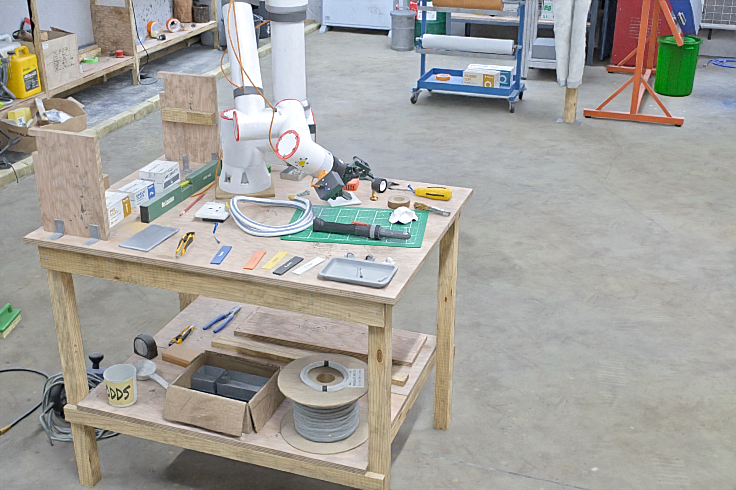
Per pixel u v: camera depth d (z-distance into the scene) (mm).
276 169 2871
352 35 8389
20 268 4075
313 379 2444
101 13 6602
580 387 3223
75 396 2620
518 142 5639
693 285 3922
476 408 3109
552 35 8026
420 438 2960
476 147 5555
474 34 8250
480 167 5240
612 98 5996
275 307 2241
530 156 5408
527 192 4891
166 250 2337
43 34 6002
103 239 2390
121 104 6298
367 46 7989
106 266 2370
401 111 6233
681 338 3525
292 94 2606
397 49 7827
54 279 2474
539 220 4553
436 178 5081
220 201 2633
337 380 2439
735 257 4170
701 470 2816
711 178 5076
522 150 5505
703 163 5294
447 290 2796
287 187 2732
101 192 2338
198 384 2612
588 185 4982
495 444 2932
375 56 7658
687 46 6370
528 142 5639
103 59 6567
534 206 4716
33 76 5695
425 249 2341
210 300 3163
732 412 3089
